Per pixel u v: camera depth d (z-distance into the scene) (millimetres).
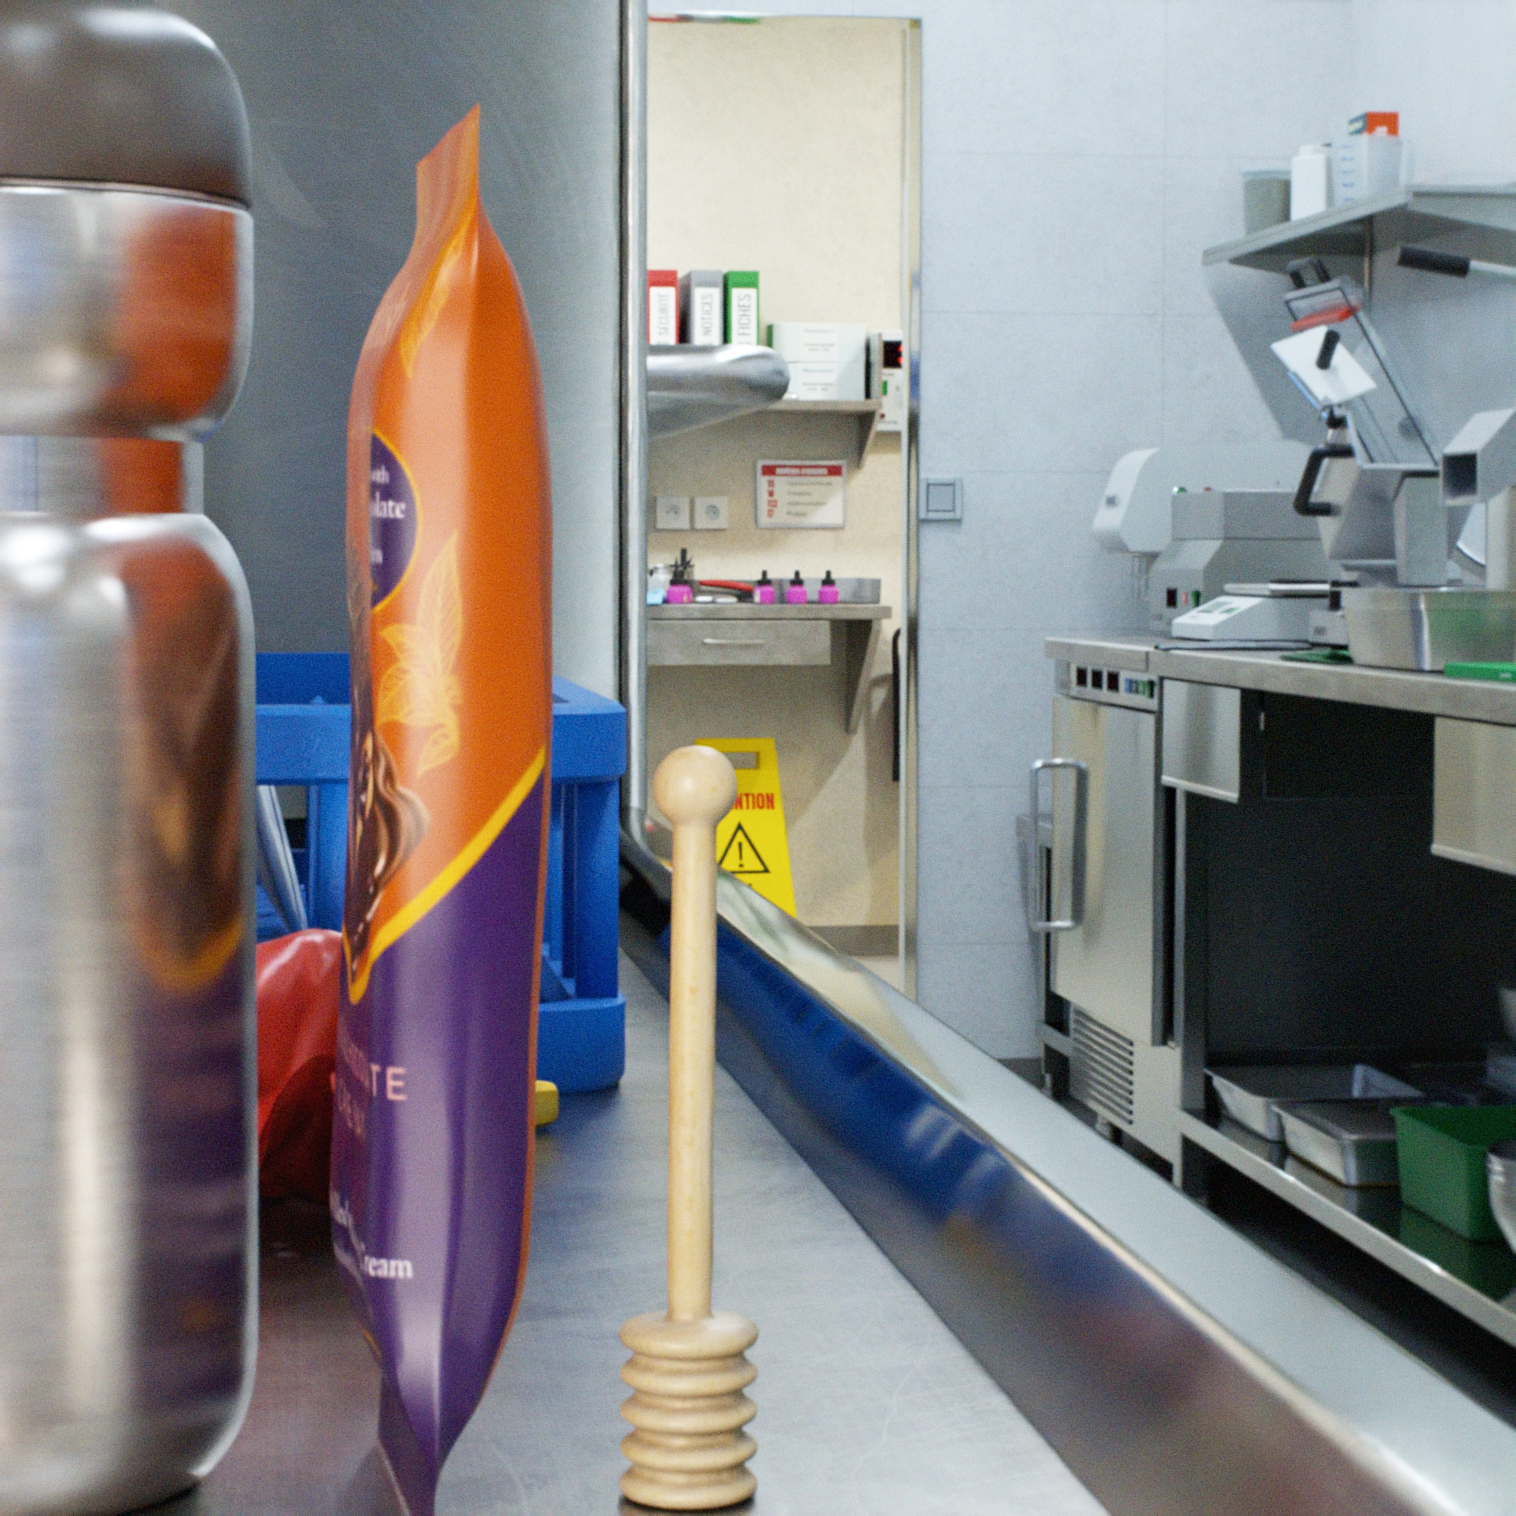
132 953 486
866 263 8959
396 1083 471
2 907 478
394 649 468
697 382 1546
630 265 1502
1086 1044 5940
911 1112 715
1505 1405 4262
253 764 513
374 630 471
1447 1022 5418
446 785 468
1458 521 4945
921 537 6583
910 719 6658
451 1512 502
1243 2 6610
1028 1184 611
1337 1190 4608
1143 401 6626
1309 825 5372
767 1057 887
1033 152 6572
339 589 1493
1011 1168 626
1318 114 6641
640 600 1511
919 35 6533
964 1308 620
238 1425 515
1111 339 6611
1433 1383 456
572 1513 502
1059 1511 504
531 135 1493
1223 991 5368
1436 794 4025
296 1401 568
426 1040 470
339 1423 554
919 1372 590
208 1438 504
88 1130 484
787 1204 742
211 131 493
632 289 1503
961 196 6558
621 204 1503
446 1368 470
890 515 9002
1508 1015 4784
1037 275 6585
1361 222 5880
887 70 8939
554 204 1496
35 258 474
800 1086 833
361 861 484
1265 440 6661
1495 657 4210
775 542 8966
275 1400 569
